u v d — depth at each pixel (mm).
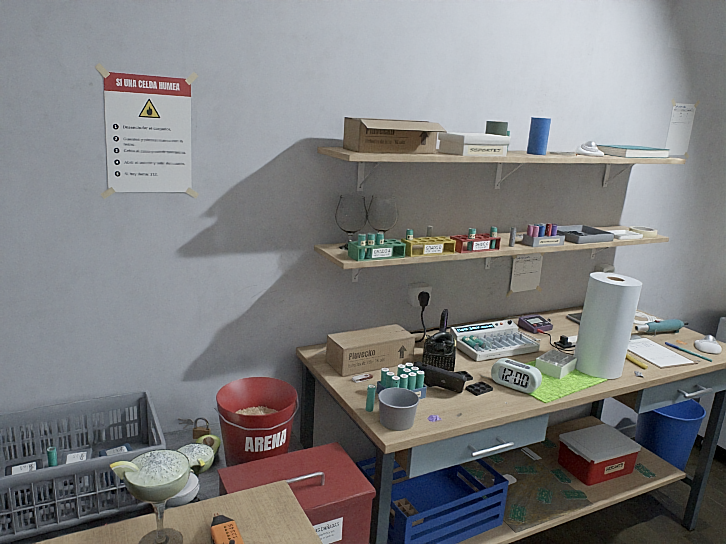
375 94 1781
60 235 1491
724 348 2108
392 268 1988
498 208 2128
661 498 2474
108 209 1526
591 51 2122
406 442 1415
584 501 2073
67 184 1466
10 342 1508
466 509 1818
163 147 1544
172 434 1746
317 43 1656
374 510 1509
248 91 1605
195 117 1561
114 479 1372
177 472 872
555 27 2019
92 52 1412
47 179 1443
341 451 1445
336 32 1672
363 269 1857
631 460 2225
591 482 2159
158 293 1647
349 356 1702
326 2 1635
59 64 1388
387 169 1872
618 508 2394
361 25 1700
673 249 2667
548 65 2050
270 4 1568
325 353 1862
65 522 1340
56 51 1378
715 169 2645
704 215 2703
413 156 1642
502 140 1780
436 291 2103
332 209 1823
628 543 2202
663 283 2704
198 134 1577
